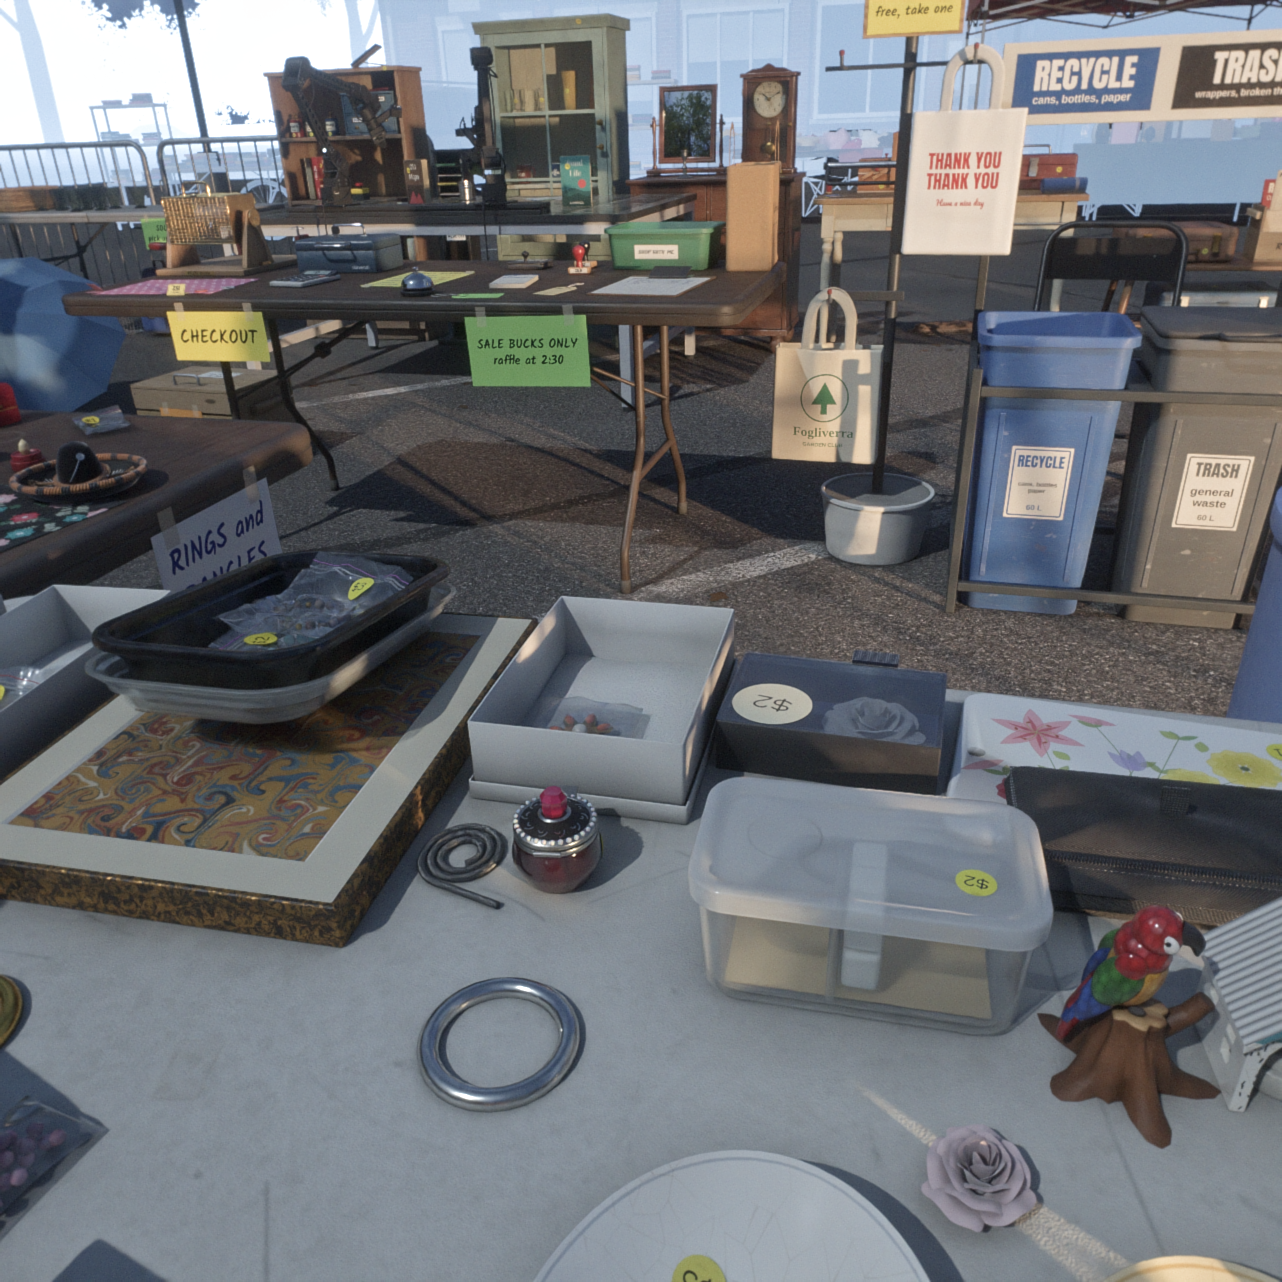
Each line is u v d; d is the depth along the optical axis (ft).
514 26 16.491
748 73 16.487
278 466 4.432
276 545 4.462
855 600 8.551
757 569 9.206
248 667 1.884
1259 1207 1.229
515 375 8.006
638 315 7.540
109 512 3.670
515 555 9.699
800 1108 1.373
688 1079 1.421
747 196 8.568
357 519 10.746
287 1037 1.510
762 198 8.551
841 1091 1.395
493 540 10.070
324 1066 1.461
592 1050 1.470
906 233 7.979
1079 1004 1.357
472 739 1.973
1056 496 7.743
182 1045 1.503
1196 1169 1.276
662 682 2.356
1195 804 1.823
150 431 4.667
